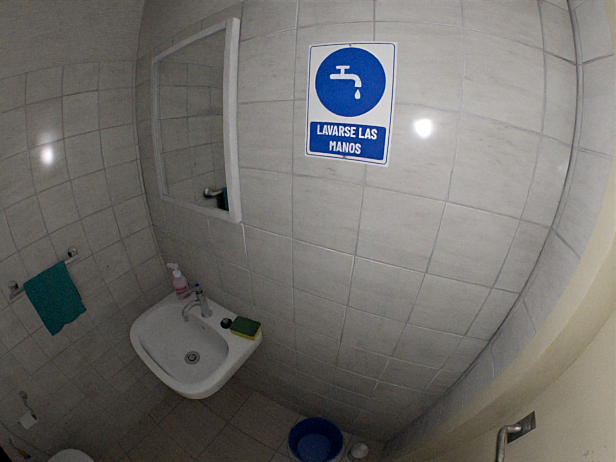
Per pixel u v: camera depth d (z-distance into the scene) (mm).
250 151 498
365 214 436
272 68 402
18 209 293
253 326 700
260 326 716
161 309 748
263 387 1048
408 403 603
